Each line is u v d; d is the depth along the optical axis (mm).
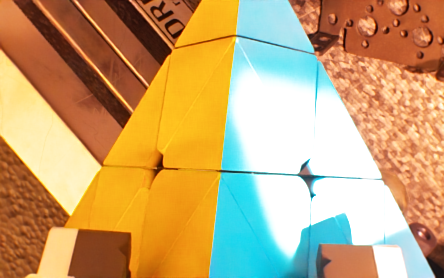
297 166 210
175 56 231
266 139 204
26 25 311
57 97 302
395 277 185
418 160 415
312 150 217
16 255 323
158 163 221
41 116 300
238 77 203
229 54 205
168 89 227
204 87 210
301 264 200
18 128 304
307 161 218
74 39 324
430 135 410
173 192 202
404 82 406
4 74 300
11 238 322
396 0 396
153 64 346
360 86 414
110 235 192
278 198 200
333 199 218
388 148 418
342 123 232
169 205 201
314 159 217
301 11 412
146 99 237
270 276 190
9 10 310
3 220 320
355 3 400
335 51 412
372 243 226
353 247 193
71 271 182
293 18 229
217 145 193
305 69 226
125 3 359
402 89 407
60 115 298
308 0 409
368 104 415
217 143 193
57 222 312
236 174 191
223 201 185
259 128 203
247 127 199
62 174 304
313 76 228
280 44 221
